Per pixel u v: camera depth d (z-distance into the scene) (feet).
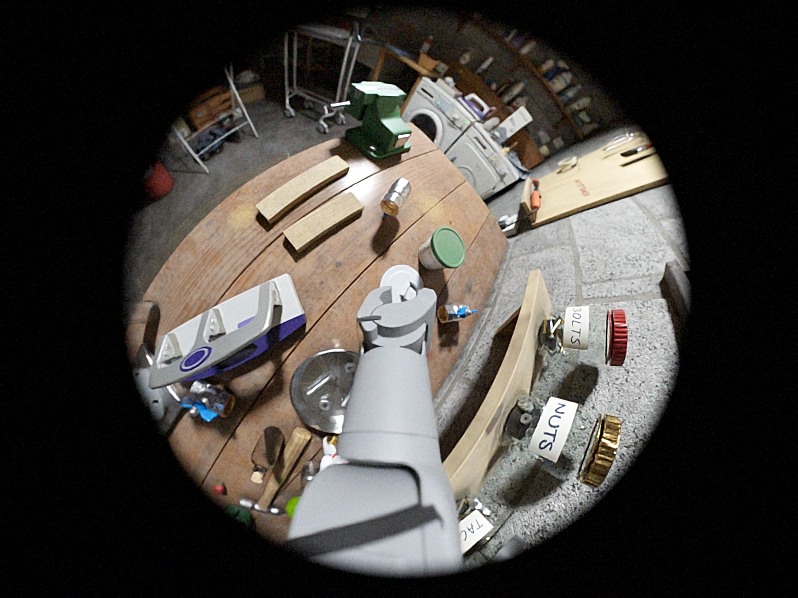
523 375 0.483
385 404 0.237
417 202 1.119
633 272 0.379
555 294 0.839
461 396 0.886
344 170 0.834
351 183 0.888
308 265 0.742
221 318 0.450
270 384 0.570
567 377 0.480
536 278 0.639
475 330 1.262
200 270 0.435
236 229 0.549
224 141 1.839
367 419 0.212
